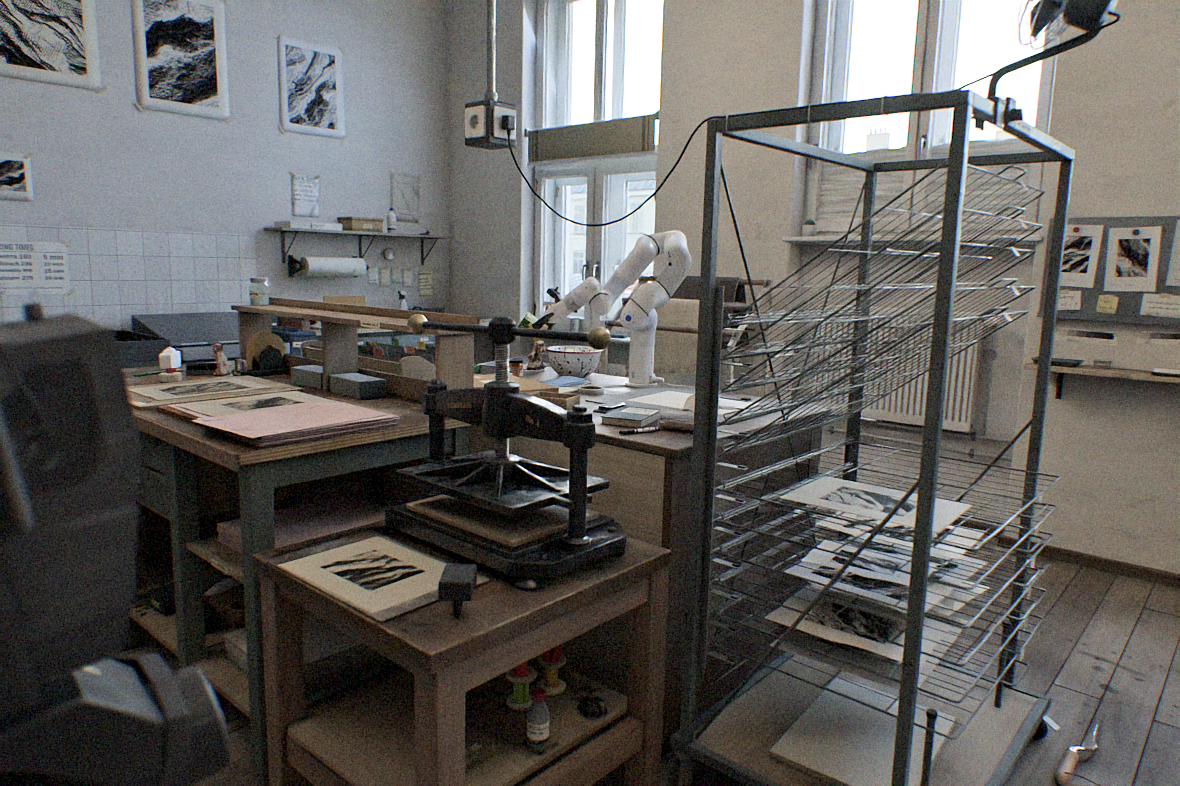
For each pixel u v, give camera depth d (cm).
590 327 585.1
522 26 582.4
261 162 537.3
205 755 77.3
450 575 156.5
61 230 454.5
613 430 222.6
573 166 579.9
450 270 666.7
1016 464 388.8
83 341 62.4
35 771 67.2
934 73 407.6
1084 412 367.1
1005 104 158.7
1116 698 256.6
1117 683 266.1
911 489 159.0
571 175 581.4
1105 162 351.9
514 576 178.3
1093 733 229.9
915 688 163.0
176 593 232.0
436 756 147.1
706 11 478.5
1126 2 341.1
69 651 65.7
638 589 191.3
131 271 484.4
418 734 150.3
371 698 200.2
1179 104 332.6
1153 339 346.7
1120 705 252.5
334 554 187.3
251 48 523.2
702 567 198.0
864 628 195.1
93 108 460.0
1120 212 350.1
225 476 240.4
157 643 278.4
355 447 214.0
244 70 521.5
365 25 582.7
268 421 207.9
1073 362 353.6
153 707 75.0
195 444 201.9
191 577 230.4
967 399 404.6
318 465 206.3
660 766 206.5
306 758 185.6
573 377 306.1
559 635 171.1
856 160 236.5
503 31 595.9
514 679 199.2
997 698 224.7
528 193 606.1
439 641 147.1
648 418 230.9
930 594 196.1
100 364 63.4
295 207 558.9
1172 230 337.5
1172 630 306.9
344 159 583.1
